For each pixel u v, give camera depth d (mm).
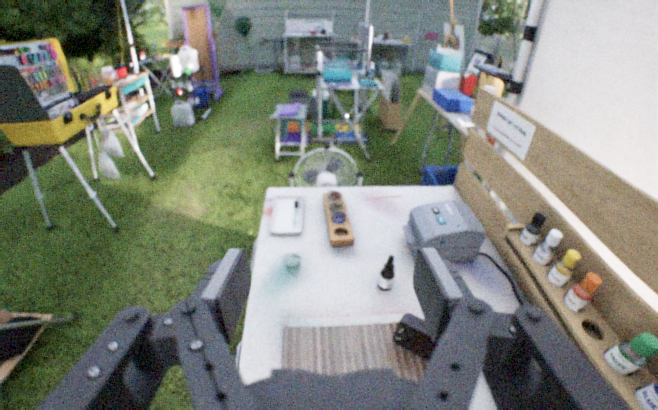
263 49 5780
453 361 62
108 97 1843
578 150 473
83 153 2789
